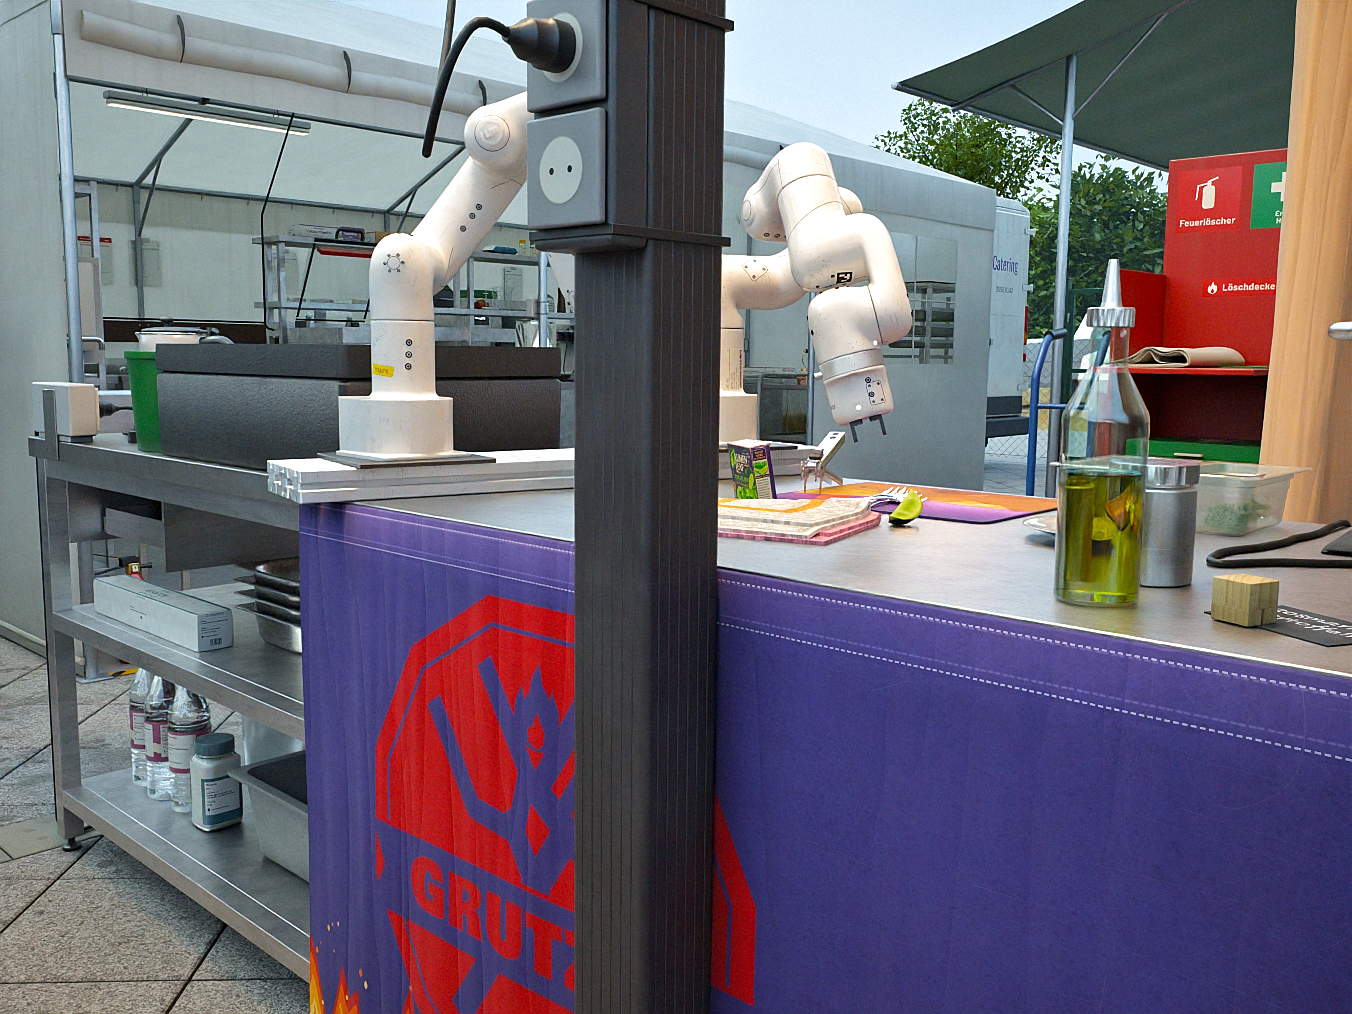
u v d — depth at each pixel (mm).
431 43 5599
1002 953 852
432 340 1513
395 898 1407
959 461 7627
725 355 1751
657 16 900
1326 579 988
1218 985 750
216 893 2015
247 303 8396
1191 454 3058
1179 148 7264
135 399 2084
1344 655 734
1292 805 711
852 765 932
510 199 1601
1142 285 3256
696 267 956
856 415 1419
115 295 7729
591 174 880
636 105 889
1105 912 796
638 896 983
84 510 2426
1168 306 3374
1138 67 5637
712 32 945
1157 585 942
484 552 1243
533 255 7050
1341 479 2577
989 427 10842
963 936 874
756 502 1332
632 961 995
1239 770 731
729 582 1009
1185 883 759
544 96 908
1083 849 804
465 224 1592
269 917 1931
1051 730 814
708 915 1042
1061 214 5405
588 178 882
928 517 1330
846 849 942
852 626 924
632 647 964
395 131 7913
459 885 1317
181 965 2048
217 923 2199
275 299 8546
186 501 1965
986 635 844
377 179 8574
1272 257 3176
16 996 1946
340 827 1490
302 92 4120
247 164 7872
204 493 1916
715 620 1014
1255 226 3198
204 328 8114
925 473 7322
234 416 1817
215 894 2011
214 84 3893
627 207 892
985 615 851
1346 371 2558
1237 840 735
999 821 847
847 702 931
